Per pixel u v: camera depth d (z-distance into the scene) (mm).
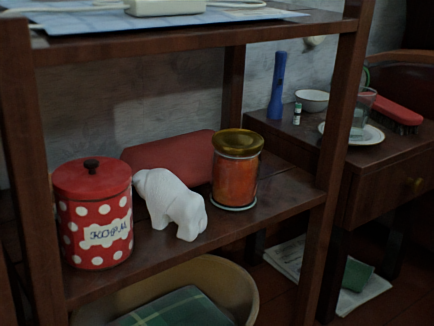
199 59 1002
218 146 735
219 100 1084
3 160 821
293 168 949
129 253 652
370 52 1384
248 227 744
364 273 1216
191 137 954
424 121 1091
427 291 1206
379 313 1125
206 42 551
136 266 637
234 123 1058
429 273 1274
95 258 614
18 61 425
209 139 945
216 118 1100
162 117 1001
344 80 761
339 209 912
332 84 783
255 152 734
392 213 1279
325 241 915
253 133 788
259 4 675
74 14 551
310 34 658
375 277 1237
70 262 626
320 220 884
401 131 993
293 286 1201
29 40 424
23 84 436
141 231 714
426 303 1165
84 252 608
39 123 460
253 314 931
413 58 1136
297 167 946
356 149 920
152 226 723
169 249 676
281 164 955
